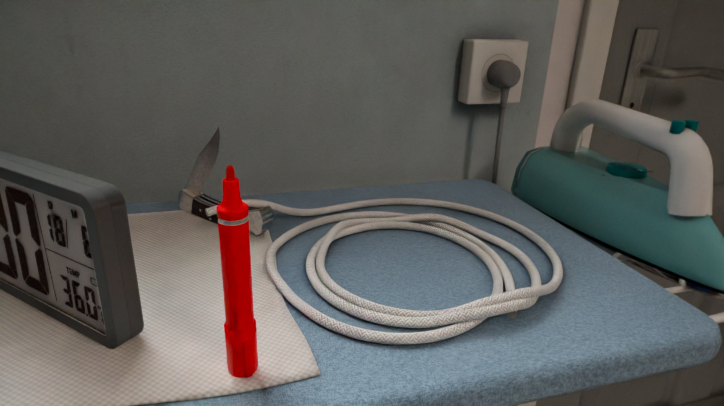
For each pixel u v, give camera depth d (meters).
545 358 0.346
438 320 0.366
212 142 0.508
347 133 0.683
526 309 0.401
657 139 0.499
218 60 0.603
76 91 0.572
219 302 0.395
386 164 0.717
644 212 0.509
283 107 0.645
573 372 0.343
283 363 0.330
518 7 0.687
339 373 0.325
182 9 0.572
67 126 0.582
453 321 0.366
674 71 0.727
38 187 0.320
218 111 0.624
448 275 0.448
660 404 1.147
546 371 0.337
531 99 0.746
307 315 0.378
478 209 0.576
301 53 0.627
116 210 0.308
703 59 0.824
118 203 0.309
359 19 0.632
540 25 0.706
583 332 0.375
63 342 0.344
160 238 0.497
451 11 0.662
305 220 0.552
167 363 0.327
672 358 0.367
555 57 0.732
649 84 0.800
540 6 0.696
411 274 0.448
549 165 0.618
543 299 0.416
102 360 0.328
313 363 0.331
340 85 0.656
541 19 0.703
